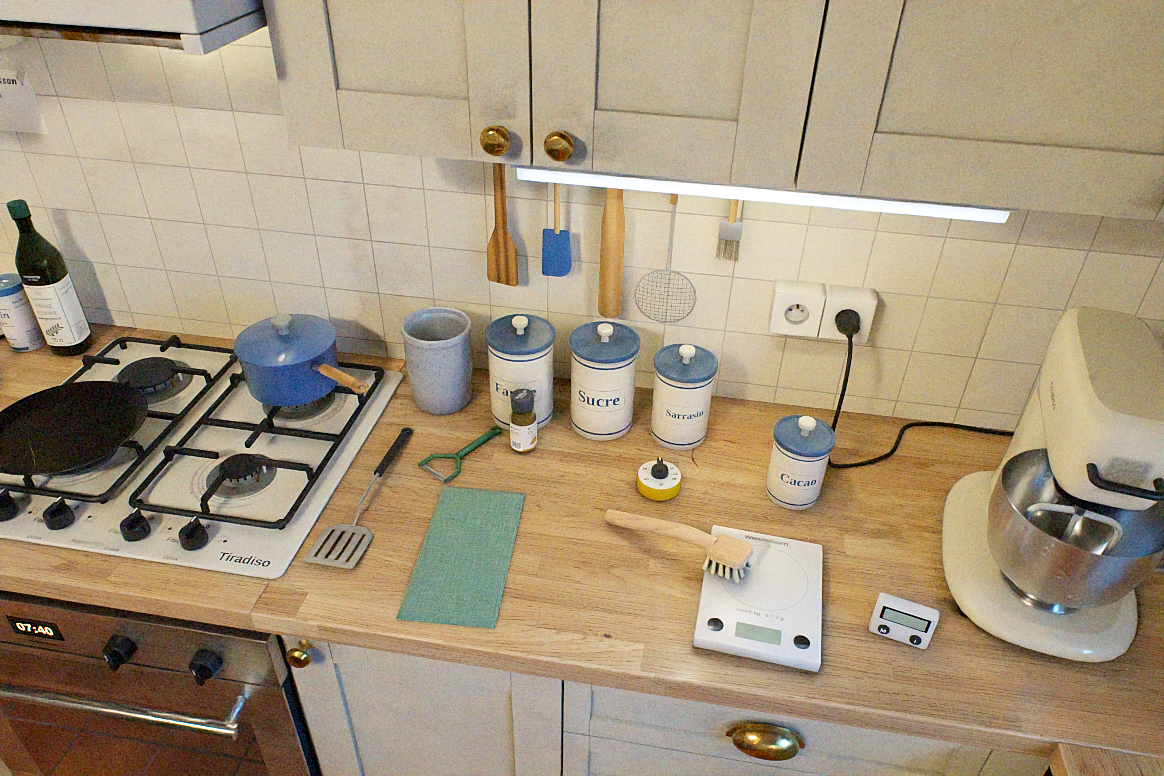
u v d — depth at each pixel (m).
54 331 1.542
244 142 1.397
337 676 1.198
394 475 1.334
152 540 1.198
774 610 1.104
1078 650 1.061
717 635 1.069
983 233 1.281
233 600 1.123
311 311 1.575
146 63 1.345
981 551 1.185
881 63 0.845
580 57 0.890
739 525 1.264
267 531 1.218
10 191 1.531
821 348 1.442
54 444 1.295
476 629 1.096
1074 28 0.806
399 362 1.595
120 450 1.355
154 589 1.135
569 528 1.250
